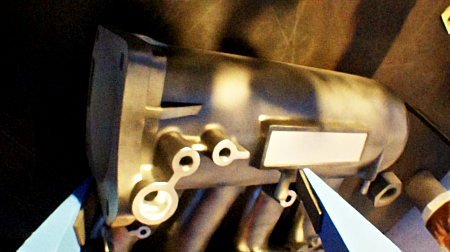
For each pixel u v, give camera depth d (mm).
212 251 228
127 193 107
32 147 193
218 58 142
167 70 123
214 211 191
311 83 158
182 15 175
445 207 296
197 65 132
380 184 308
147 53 103
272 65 156
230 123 131
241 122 134
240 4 180
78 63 173
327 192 133
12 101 173
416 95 266
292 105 147
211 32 185
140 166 110
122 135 106
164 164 115
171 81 122
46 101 179
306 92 153
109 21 165
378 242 103
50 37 160
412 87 259
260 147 138
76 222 120
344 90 168
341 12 200
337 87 167
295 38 202
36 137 190
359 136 162
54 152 200
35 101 177
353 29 210
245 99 136
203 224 196
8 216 218
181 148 107
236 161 139
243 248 232
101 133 163
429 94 271
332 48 214
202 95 127
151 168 116
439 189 317
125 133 106
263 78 145
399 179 336
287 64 172
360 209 345
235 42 193
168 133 118
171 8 171
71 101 184
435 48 242
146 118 108
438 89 271
